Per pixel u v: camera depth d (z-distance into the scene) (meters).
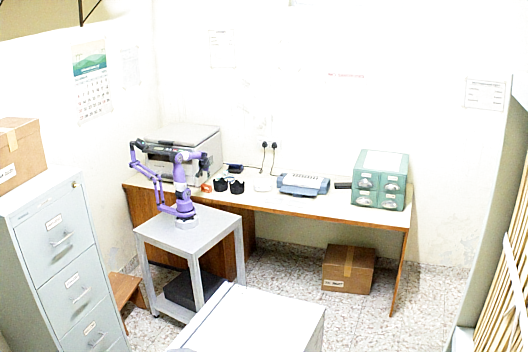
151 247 3.113
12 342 1.857
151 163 2.903
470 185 2.653
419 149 2.701
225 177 2.967
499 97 2.360
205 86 3.096
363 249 2.973
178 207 2.385
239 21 2.805
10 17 1.790
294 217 3.221
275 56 2.817
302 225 3.223
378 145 2.799
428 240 2.923
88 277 1.802
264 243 3.449
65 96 2.316
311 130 2.934
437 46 2.399
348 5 2.587
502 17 2.159
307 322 1.496
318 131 2.919
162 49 3.103
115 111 2.802
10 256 1.412
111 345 1.983
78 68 2.381
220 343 1.402
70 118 2.386
